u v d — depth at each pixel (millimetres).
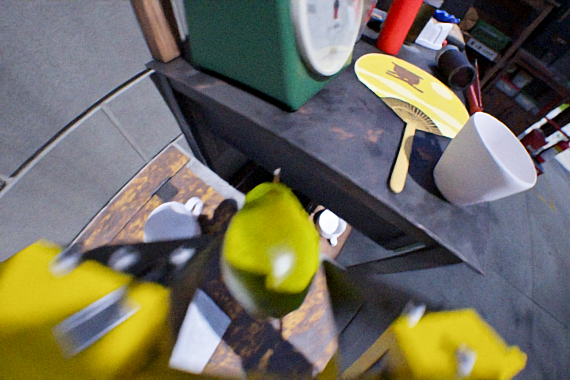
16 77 124
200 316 256
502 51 1182
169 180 380
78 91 201
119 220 323
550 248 970
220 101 217
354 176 180
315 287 303
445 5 605
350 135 205
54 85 167
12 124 141
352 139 203
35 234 220
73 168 249
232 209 358
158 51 243
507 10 948
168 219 299
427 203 172
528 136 1246
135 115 315
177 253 59
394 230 283
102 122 262
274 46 152
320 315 281
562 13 598
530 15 851
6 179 158
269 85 194
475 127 122
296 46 152
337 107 227
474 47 1152
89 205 311
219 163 699
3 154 143
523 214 1119
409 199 173
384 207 197
